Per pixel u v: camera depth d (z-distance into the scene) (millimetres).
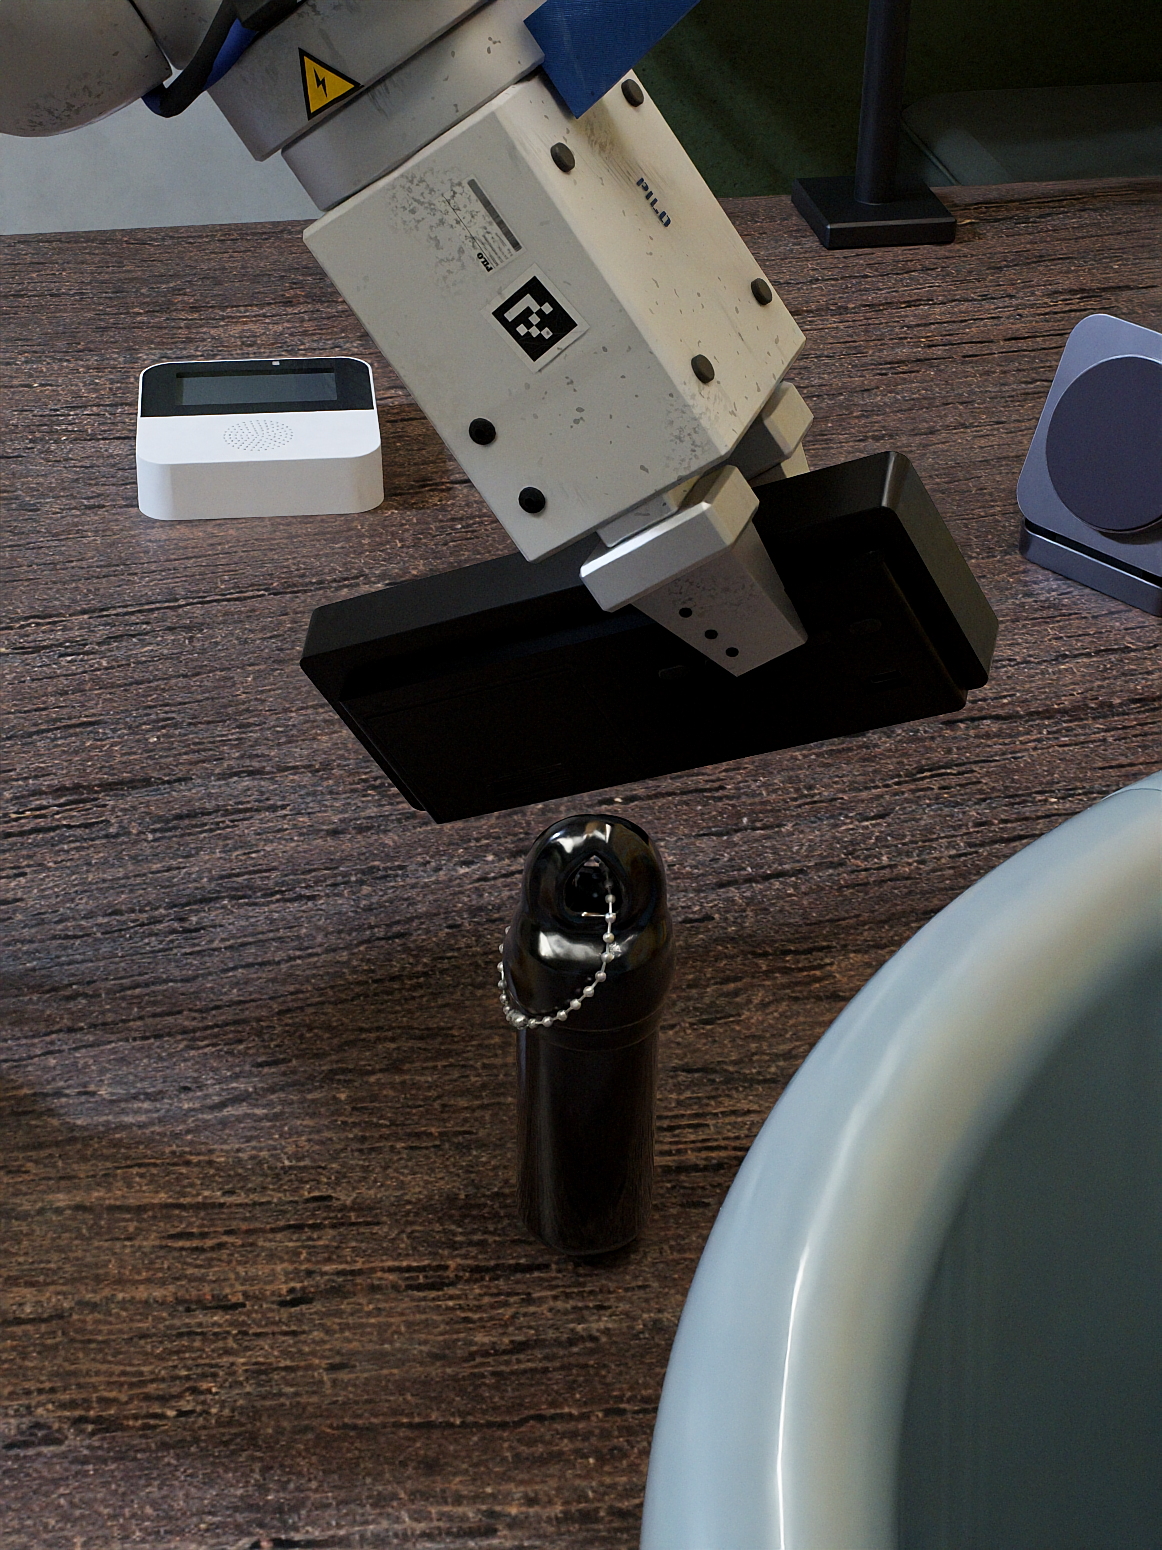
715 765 776
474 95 512
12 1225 603
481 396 537
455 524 904
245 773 767
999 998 245
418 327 533
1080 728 797
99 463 939
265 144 526
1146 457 841
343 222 527
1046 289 1094
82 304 1062
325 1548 525
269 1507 534
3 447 949
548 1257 598
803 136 2039
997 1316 252
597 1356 572
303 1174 620
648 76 1987
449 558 883
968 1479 255
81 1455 545
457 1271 593
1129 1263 282
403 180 518
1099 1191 270
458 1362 569
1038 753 785
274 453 899
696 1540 190
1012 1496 272
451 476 935
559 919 543
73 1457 544
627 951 543
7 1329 575
